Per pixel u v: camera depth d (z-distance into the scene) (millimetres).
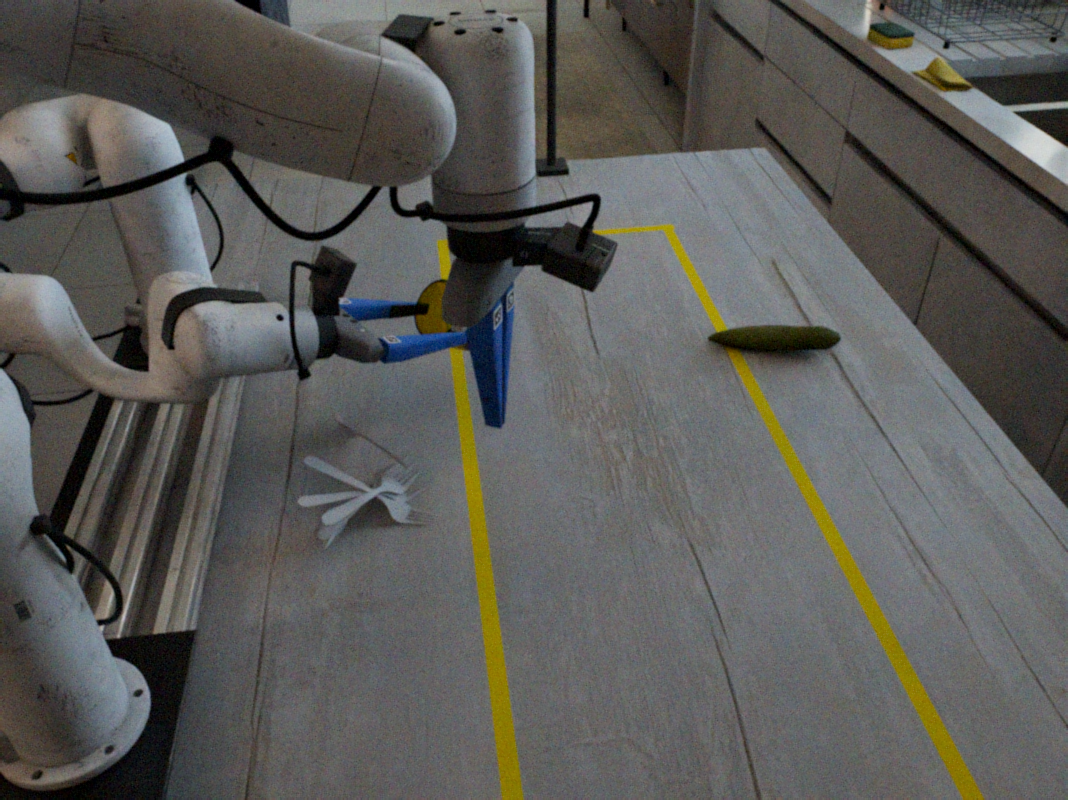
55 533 653
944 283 1953
